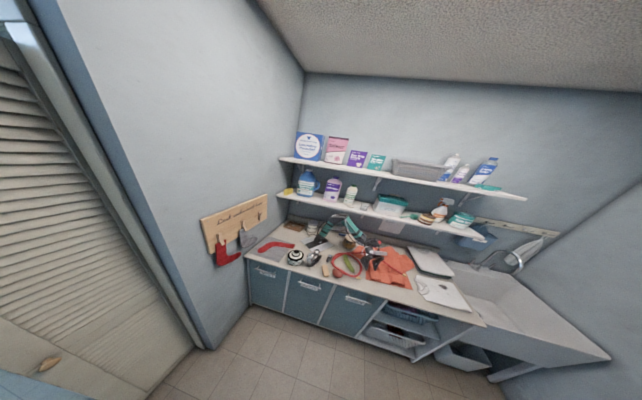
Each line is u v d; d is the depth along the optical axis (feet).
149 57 1.104
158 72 1.171
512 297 3.764
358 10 1.624
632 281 2.449
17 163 1.023
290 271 3.197
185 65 1.308
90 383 1.840
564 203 3.089
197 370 3.110
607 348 2.459
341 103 3.224
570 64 1.925
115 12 0.919
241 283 3.566
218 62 1.542
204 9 1.303
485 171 2.916
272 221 4.045
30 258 1.212
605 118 2.449
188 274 2.061
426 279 3.275
